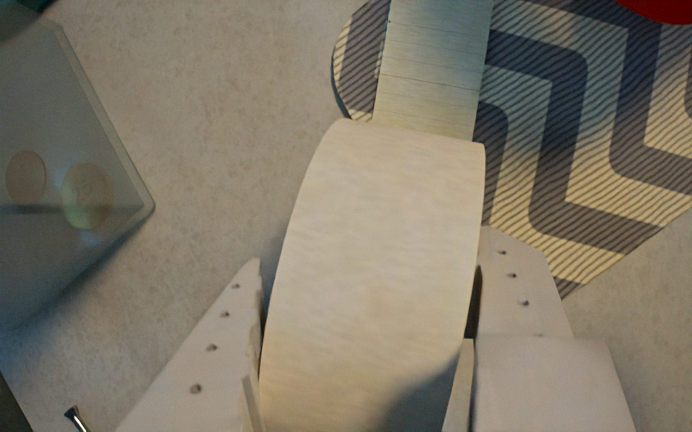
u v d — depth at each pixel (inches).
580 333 6.40
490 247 4.14
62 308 7.47
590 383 2.08
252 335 3.46
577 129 6.24
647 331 6.27
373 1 6.57
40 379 7.58
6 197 7.58
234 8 6.95
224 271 7.07
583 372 2.14
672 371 6.22
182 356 3.16
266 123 6.93
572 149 6.26
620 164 6.17
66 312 7.46
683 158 6.04
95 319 7.39
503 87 6.36
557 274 6.33
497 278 3.65
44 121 7.44
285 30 6.86
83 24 7.31
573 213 6.28
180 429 2.56
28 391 7.63
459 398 6.65
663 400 6.25
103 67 7.27
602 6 6.14
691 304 6.17
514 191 6.38
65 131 7.39
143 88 7.18
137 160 7.22
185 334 7.18
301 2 6.82
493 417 1.99
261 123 6.94
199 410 2.69
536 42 6.28
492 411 2.02
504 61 6.35
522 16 6.30
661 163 6.09
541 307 3.25
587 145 6.23
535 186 6.34
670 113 6.05
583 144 6.24
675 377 6.22
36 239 7.51
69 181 7.13
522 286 3.52
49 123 7.43
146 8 7.15
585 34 6.19
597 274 6.25
